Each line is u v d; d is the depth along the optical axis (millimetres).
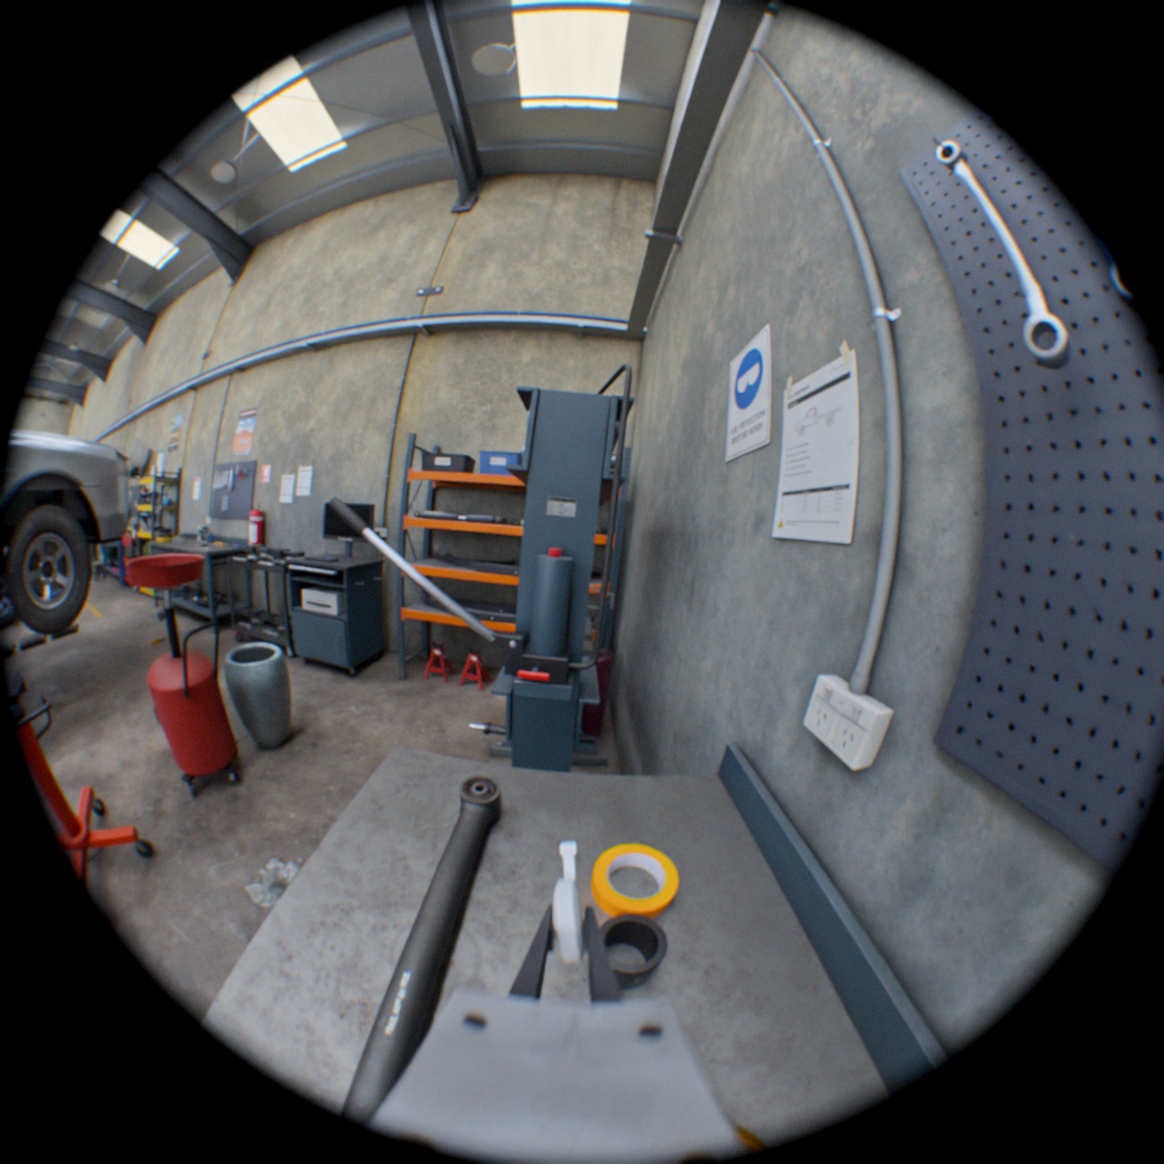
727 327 814
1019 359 100
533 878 344
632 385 2730
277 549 2293
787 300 493
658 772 1101
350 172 1559
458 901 260
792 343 503
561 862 379
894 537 295
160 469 2348
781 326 532
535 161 2044
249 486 2579
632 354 2687
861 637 349
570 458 798
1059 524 95
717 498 891
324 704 1820
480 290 2506
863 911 189
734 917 280
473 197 2228
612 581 2435
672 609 1227
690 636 1003
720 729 706
